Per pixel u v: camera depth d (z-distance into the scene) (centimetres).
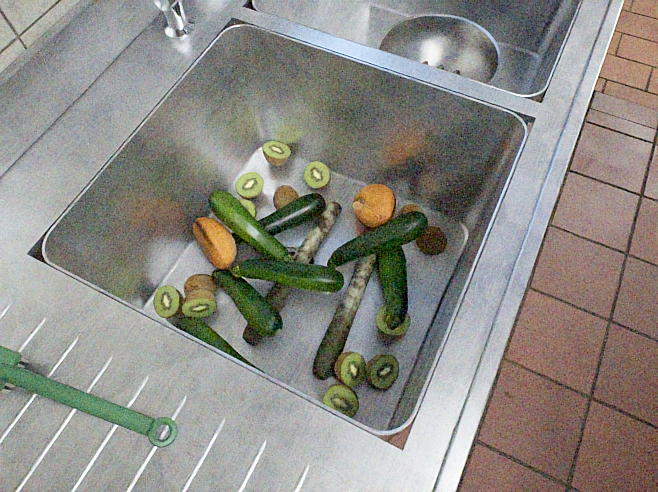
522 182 65.0
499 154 77.5
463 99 72.8
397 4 124.8
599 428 134.5
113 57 77.1
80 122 72.0
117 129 71.1
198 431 51.5
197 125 83.8
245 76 89.9
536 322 148.9
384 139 88.0
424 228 86.1
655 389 138.9
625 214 165.7
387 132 86.2
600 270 156.4
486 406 138.2
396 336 86.5
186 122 80.7
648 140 180.0
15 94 64.6
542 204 62.6
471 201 90.4
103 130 71.1
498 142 76.2
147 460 50.2
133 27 78.4
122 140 70.2
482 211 87.3
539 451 132.2
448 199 93.3
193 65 77.0
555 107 70.9
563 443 132.9
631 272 155.8
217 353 55.8
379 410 80.7
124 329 56.9
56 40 66.9
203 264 94.1
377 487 48.6
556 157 66.0
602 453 131.5
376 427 79.5
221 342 82.5
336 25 120.4
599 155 177.4
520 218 62.5
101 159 68.7
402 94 77.6
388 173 95.4
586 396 138.7
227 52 83.6
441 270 92.2
